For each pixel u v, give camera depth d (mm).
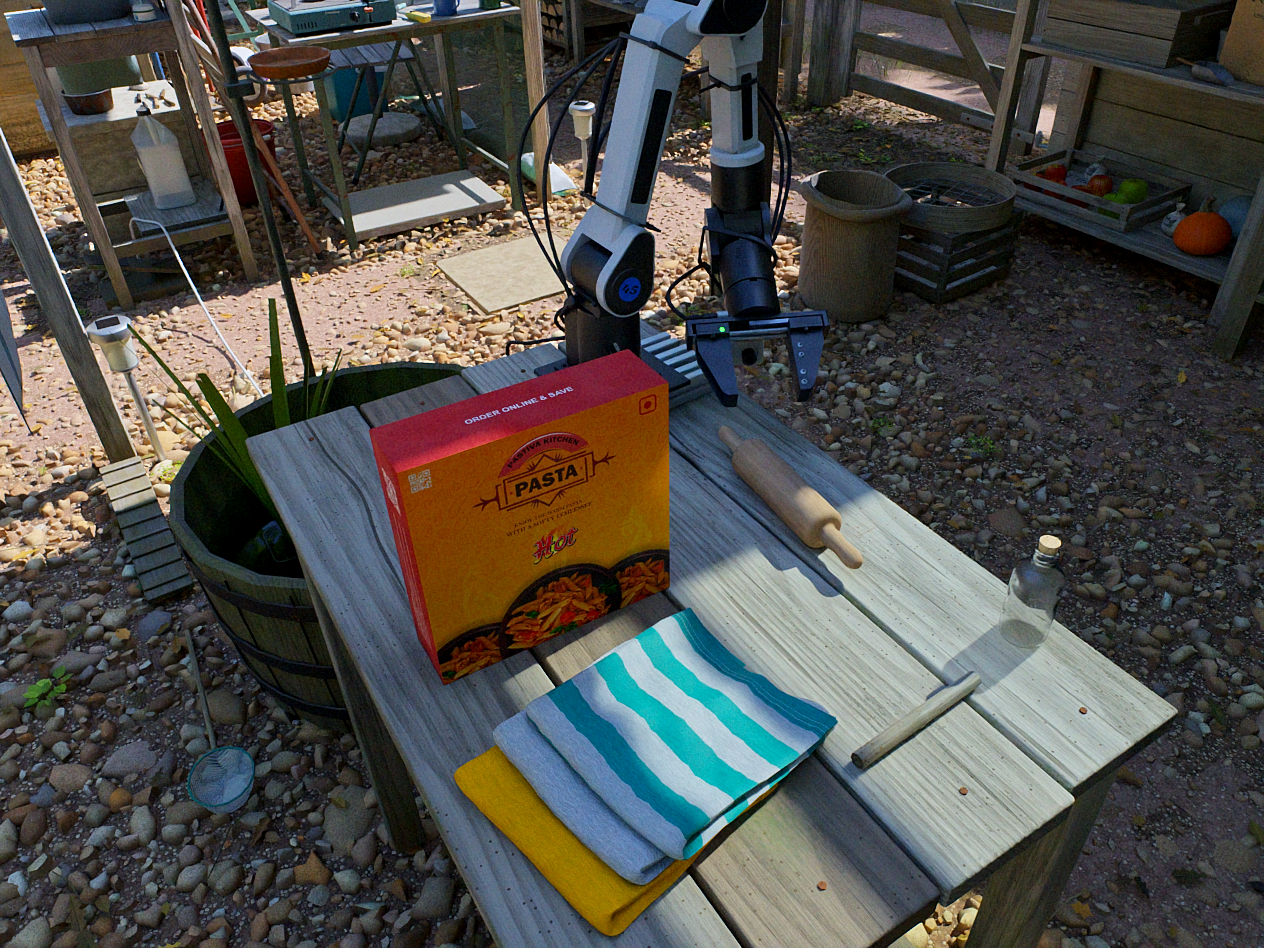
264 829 1487
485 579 716
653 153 916
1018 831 638
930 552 866
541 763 656
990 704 725
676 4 876
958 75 3871
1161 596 1889
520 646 775
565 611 781
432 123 4212
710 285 2954
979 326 2779
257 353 2730
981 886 1411
